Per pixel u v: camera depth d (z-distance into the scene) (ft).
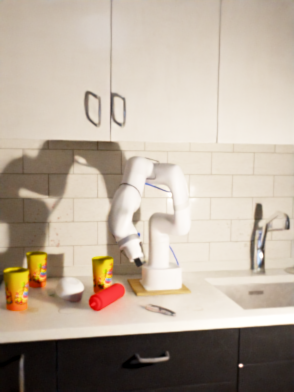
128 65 5.172
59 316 4.731
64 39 5.003
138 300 5.294
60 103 5.057
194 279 6.240
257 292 6.461
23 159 6.043
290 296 6.579
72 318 4.677
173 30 5.242
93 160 6.234
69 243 6.270
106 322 4.578
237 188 6.705
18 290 4.853
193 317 4.755
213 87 5.402
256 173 6.746
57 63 5.011
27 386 4.441
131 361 4.638
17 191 6.064
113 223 4.928
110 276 5.561
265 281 6.483
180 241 6.598
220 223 6.701
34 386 4.455
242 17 5.397
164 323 4.604
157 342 4.677
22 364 4.282
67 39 5.010
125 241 5.015
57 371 4.491
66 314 4.793
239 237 6.783
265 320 4.835
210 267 6.710
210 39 5.341
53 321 4.585
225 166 6.636
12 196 6.057
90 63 5.084
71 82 5.060
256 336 4.904
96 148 6.227
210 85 5.392
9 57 4.903
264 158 6.750
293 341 5.003
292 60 5.577
